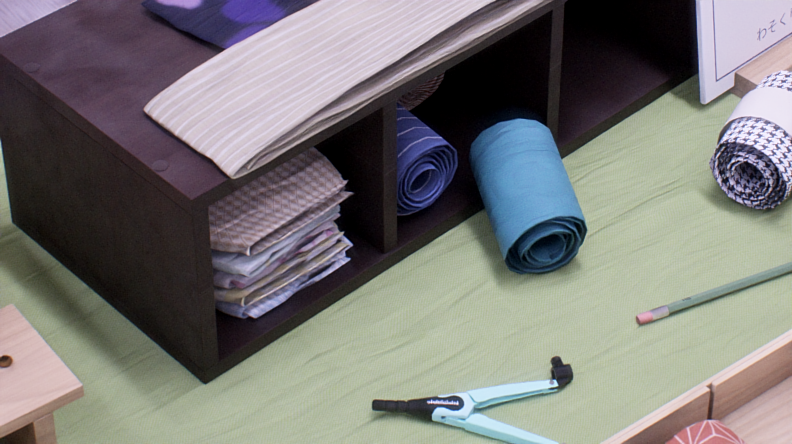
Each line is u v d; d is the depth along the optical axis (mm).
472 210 1576
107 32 1483
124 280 1462
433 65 1455
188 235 1363
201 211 1352
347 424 1409
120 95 1425
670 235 1566
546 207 1495
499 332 1481
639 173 1623
